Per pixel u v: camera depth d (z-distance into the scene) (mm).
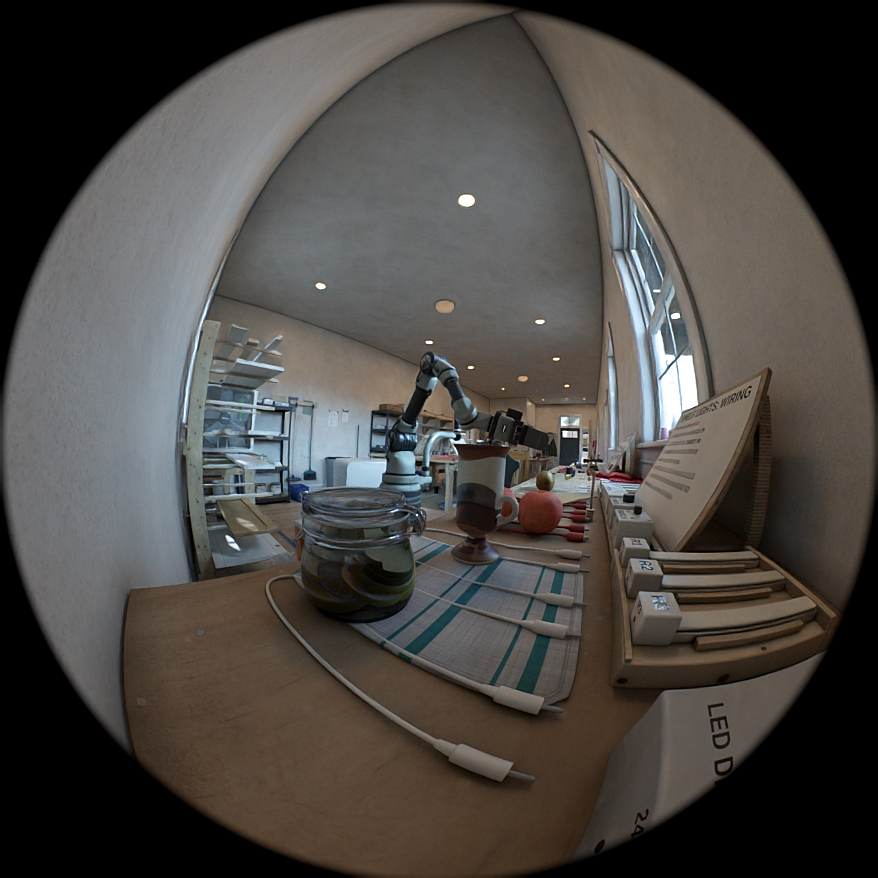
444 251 2228
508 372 6659
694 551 212
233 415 1547
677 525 247
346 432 4745
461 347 5121
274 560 1608
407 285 2921
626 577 167
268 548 1116
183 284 269
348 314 3671
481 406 9970
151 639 52
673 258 390
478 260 2345
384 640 144
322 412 4265
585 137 514
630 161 311
